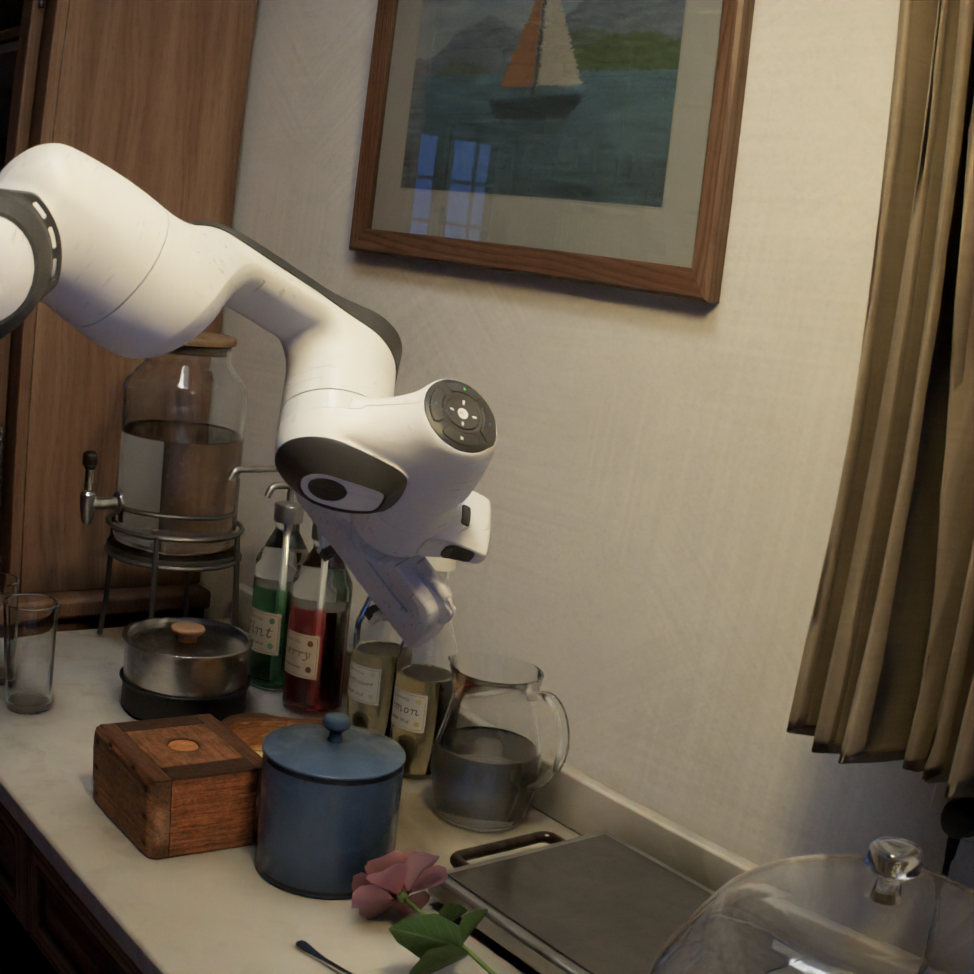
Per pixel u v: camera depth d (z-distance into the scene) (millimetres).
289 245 1857
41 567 1886
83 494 1656
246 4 1891
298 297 1098
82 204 876
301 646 1594
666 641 1307
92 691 1592
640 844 1292
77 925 1188
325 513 1289
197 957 1032
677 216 1276
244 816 1236
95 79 1776
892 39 1076
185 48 1849
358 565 1284
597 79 1357
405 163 1626
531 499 1463
